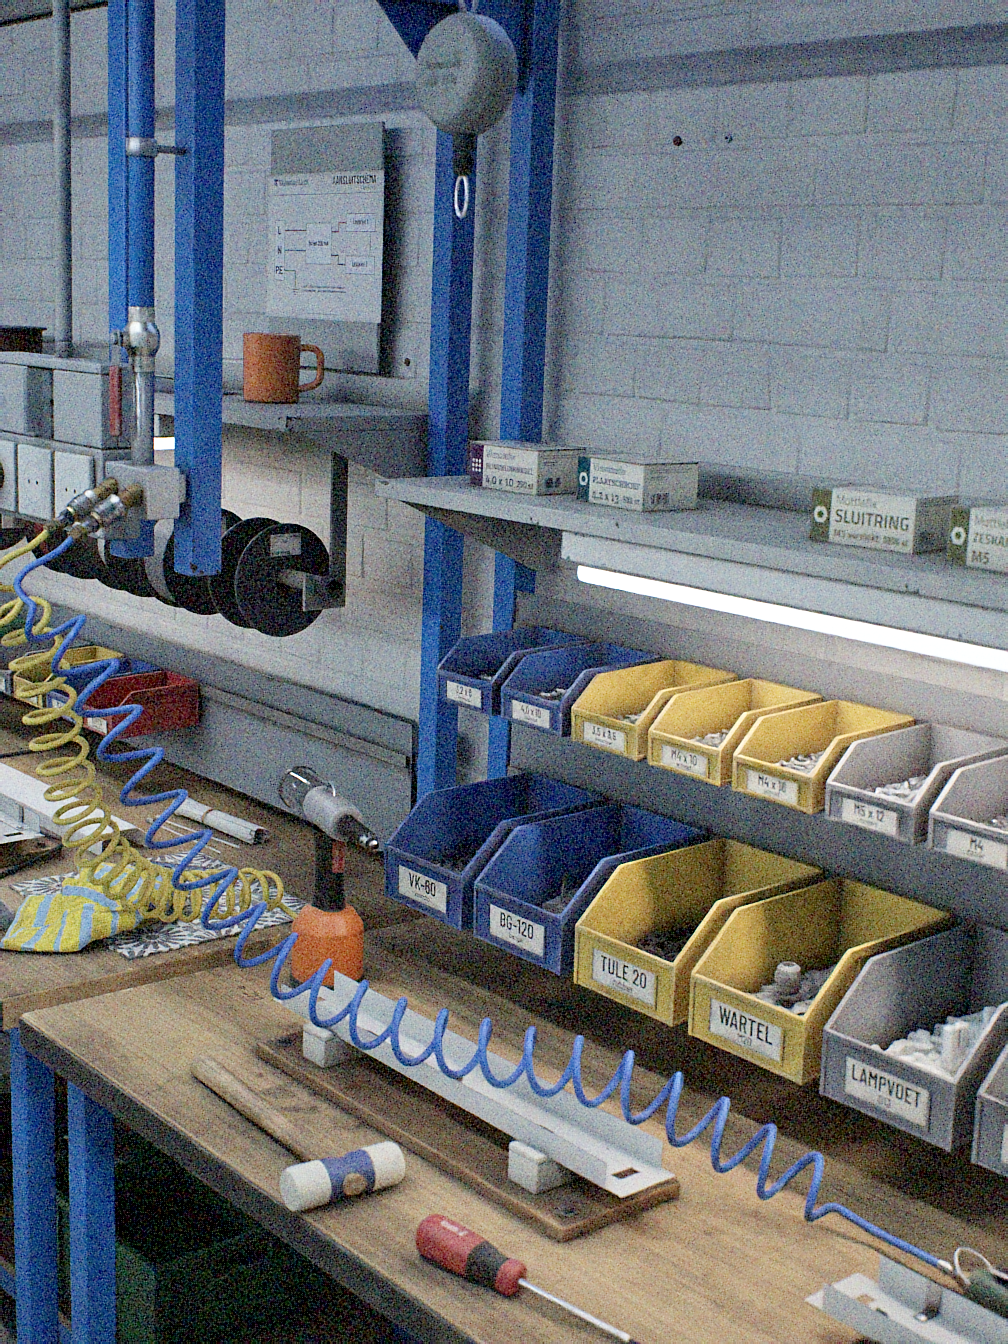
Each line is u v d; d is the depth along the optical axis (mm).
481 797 2293
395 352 2606
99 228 3225
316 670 2849
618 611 2310
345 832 2078
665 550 1819
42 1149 2215
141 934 2326
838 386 2004
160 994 2143
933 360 1908
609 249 2254
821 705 1917
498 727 2396
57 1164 2862
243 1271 2658
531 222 2255
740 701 2018
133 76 1895
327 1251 1616
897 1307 1444
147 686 3009
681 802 2147
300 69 2713
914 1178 1759
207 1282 2615
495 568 2367
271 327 2775
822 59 1974
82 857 2637
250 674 2848
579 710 2019
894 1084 1643
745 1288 1551
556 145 2307
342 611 2780
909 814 1687
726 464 2142
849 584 1645
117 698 2977
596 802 2221
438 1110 1834
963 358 1879
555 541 2387
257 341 2520
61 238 2127
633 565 1855
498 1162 1728
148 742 3122
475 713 2558
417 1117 1816
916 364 1924
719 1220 1665
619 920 1992
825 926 1949
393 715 2701
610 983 1925
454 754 2530
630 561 1858
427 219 2525
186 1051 1987
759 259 2070
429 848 2252
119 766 3137
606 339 2279
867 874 1943
